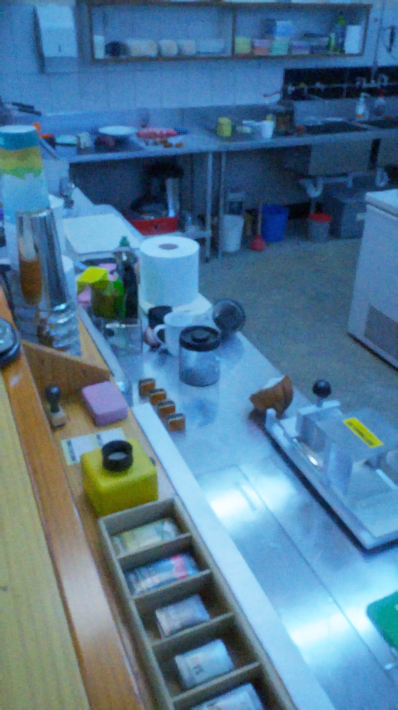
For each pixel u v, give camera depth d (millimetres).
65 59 4076
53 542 459
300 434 1253
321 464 1206
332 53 4646
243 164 5069
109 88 4325
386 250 3120
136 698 357
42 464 536
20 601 414
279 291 4153
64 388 995
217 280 4304
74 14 4005
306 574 956
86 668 373
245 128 4467
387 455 1173
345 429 1129
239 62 4620
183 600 637
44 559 445
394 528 1071
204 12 4318
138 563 684
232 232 4702
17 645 386
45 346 961
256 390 1507
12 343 680
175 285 1836
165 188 4545
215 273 4416
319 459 1228
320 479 1175
